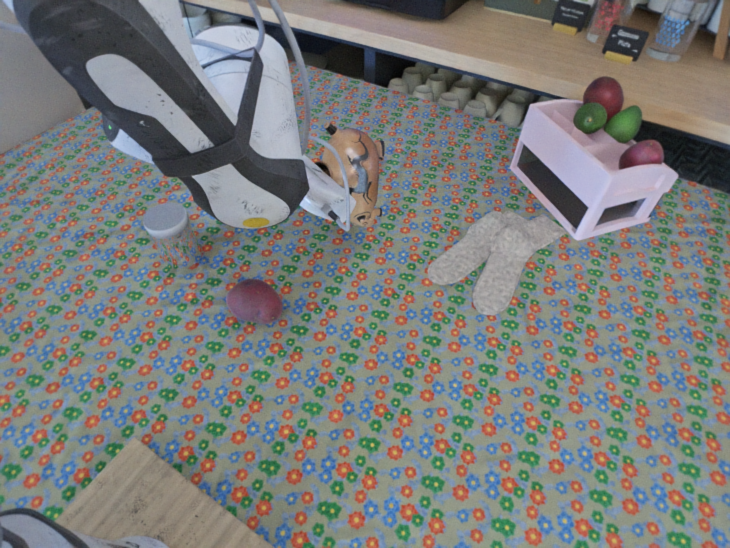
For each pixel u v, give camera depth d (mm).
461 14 1278
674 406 590
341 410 588
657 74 1035
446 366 632
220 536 475
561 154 778
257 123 341
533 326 677
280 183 343
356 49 1708
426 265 759
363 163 626
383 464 543
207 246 788
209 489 523
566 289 725
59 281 734
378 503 513
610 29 1091
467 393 605
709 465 539
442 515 505
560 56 1093
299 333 668
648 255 776
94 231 814
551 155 804
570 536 490
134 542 436
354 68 1598
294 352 646
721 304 704
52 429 568
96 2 183
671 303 706
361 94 1153
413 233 810
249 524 498
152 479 513
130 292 719
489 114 1319
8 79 2087
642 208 800
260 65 342
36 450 550
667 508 507
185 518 486
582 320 684
